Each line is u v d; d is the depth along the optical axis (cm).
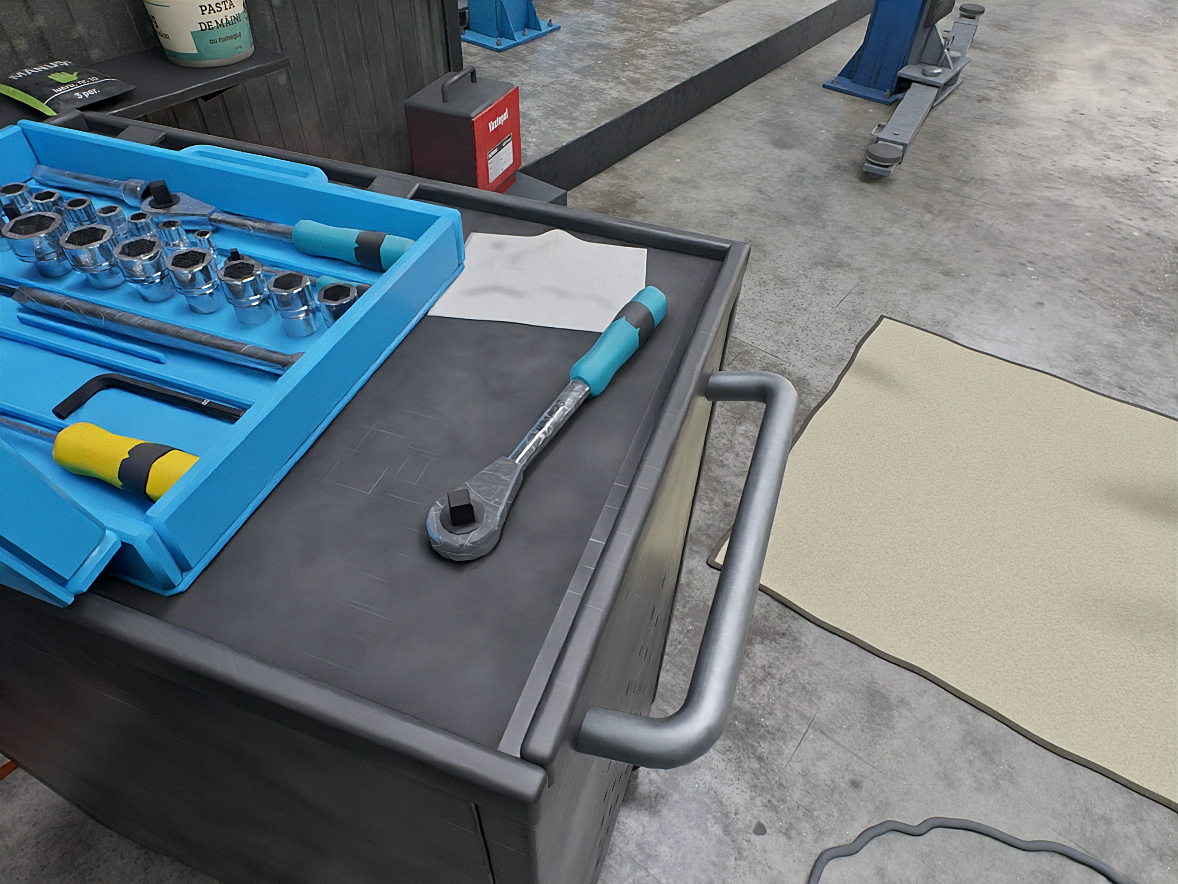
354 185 68.0
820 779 124.4
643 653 69.0
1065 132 311.9
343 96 200.6
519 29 381.3
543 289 56.8
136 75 147.2
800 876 114.2
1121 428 185.2
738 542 45.4
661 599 73.3
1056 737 129.6
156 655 33.2
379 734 30.6
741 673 137.5
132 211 62.7
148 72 148.4
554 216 62.9
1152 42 396.4
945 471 173.8
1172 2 449.9
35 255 53.4
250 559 39.1
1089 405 190.6
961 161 290.4
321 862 57.8
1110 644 142.7
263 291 50.9
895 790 123.4
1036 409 189.6
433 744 30.3
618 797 93.8
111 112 134.7
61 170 64.1
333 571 38.7
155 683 37.3
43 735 63.3
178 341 48.5
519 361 50.9
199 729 41.0
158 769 54.7
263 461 40.7
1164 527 163.3
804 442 179.1
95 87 134.2
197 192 62.2
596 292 56.7
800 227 252.1
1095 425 185.8
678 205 261.0
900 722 131.6
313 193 57.9
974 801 122.5
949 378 197.4
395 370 50.0
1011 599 149.4
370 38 199.1
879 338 208.5
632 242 62.0
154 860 113.9
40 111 134.3
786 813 120.6
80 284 55.1
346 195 56.9
